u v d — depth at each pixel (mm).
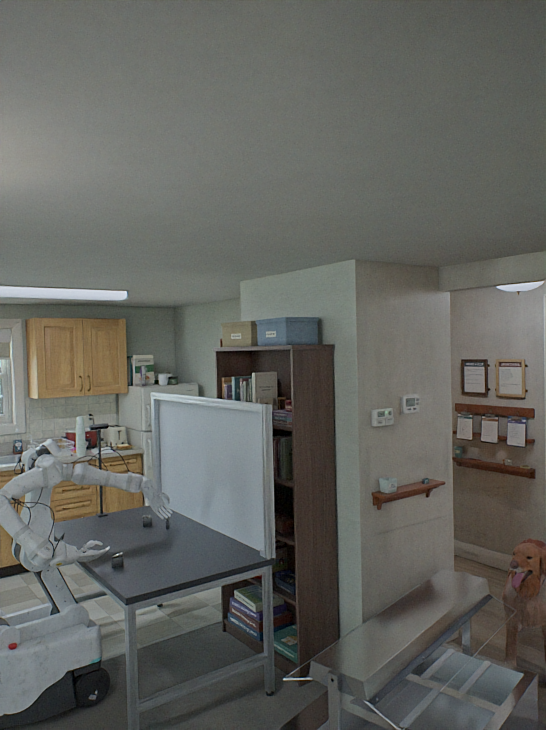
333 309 3250
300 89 1052
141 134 1251
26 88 1022
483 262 3259
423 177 1621
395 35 877
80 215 1971
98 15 806
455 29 864
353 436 3157
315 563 3181
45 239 2368
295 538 3111
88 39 867
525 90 1078
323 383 3205
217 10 801
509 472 4599
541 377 4377
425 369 3440
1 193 1681
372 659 2142
